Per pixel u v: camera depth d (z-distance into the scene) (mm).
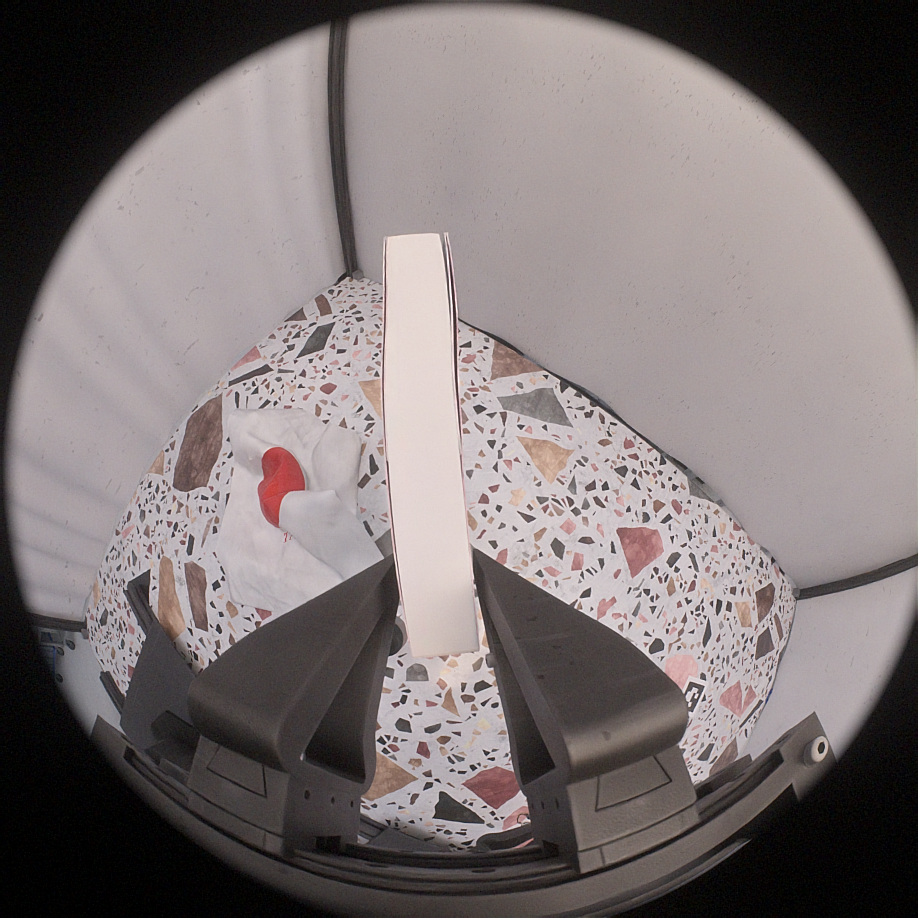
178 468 359
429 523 80
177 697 193
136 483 325
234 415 336
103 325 147
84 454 185
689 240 211
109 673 156
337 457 376
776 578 414
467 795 244
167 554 305
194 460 370
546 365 505
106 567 250
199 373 381
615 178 196
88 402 173
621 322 362
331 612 56
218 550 292
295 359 463
